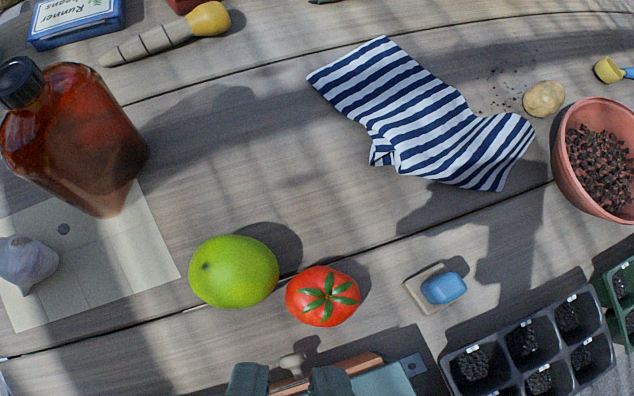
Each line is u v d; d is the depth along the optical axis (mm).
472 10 494
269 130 427
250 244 338
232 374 133
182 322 373
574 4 525
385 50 455
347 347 376
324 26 467
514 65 473
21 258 322
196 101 431
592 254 416
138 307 373
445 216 416
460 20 487
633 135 425
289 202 409
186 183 407
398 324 385
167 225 395
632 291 377
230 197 406
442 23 483
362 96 440
